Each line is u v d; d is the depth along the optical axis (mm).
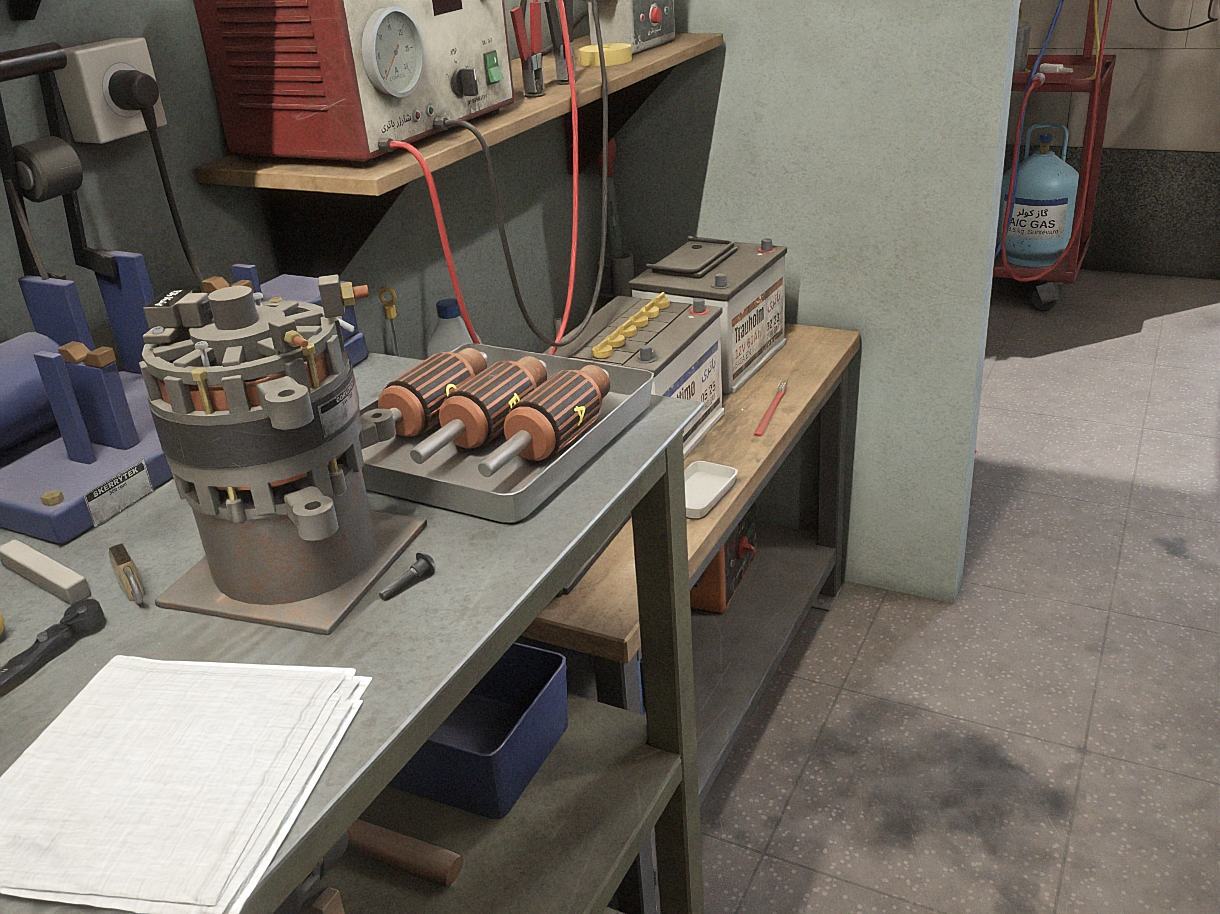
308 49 1083
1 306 1030
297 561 729
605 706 1201
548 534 805
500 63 1302
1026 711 1856
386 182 1107
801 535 2162
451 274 1198
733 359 1737
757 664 1829
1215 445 2592
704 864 1623
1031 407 2828
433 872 993
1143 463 2543
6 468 897
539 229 1873
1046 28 3408
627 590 1303
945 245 1819
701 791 1601
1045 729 1816
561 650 1295
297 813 577
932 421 1975
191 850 551
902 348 1937
